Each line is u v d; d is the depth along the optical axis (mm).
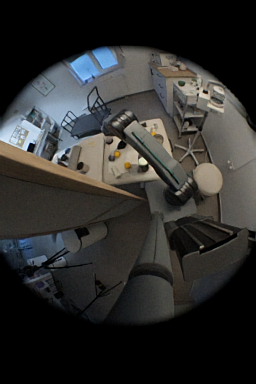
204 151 1212
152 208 598
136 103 1885
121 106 2027
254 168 352
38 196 140
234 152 591
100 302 1223
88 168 980
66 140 2542
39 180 105
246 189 479
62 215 277
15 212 125
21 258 2982
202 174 752
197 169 787
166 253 109
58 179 127
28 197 124
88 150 1061
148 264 78
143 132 303
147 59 917
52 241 2002
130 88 1776
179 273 990
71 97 1797
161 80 952
